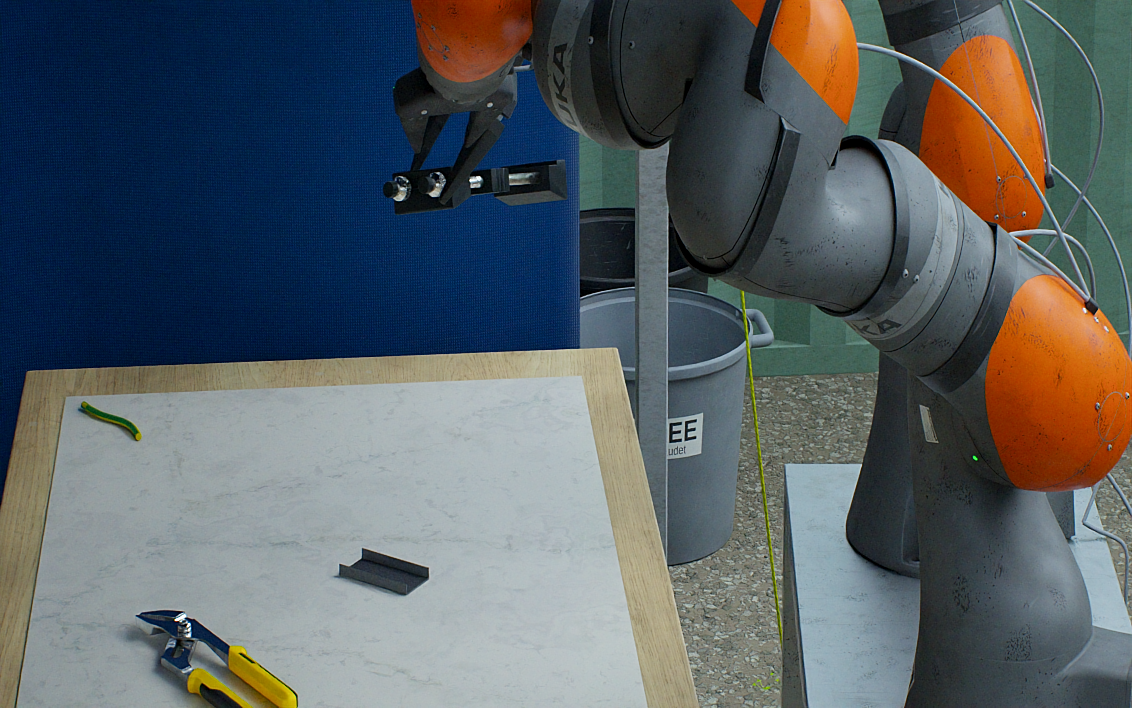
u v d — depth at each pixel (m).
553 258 4.218
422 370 4.071
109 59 4.113
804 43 2.847
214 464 3.817
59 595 3.517
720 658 5.436
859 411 6.347
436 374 4.060
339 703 3.298
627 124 2.984
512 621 3.457
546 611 3.477
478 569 3.568
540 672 3.355
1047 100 6.447
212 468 3.807
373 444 3.866
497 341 4.230
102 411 3.936
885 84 6.410
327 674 3.353
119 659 3.385
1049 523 3.231
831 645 3.605
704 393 5.663
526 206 4.189
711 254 2.871
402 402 3.977
